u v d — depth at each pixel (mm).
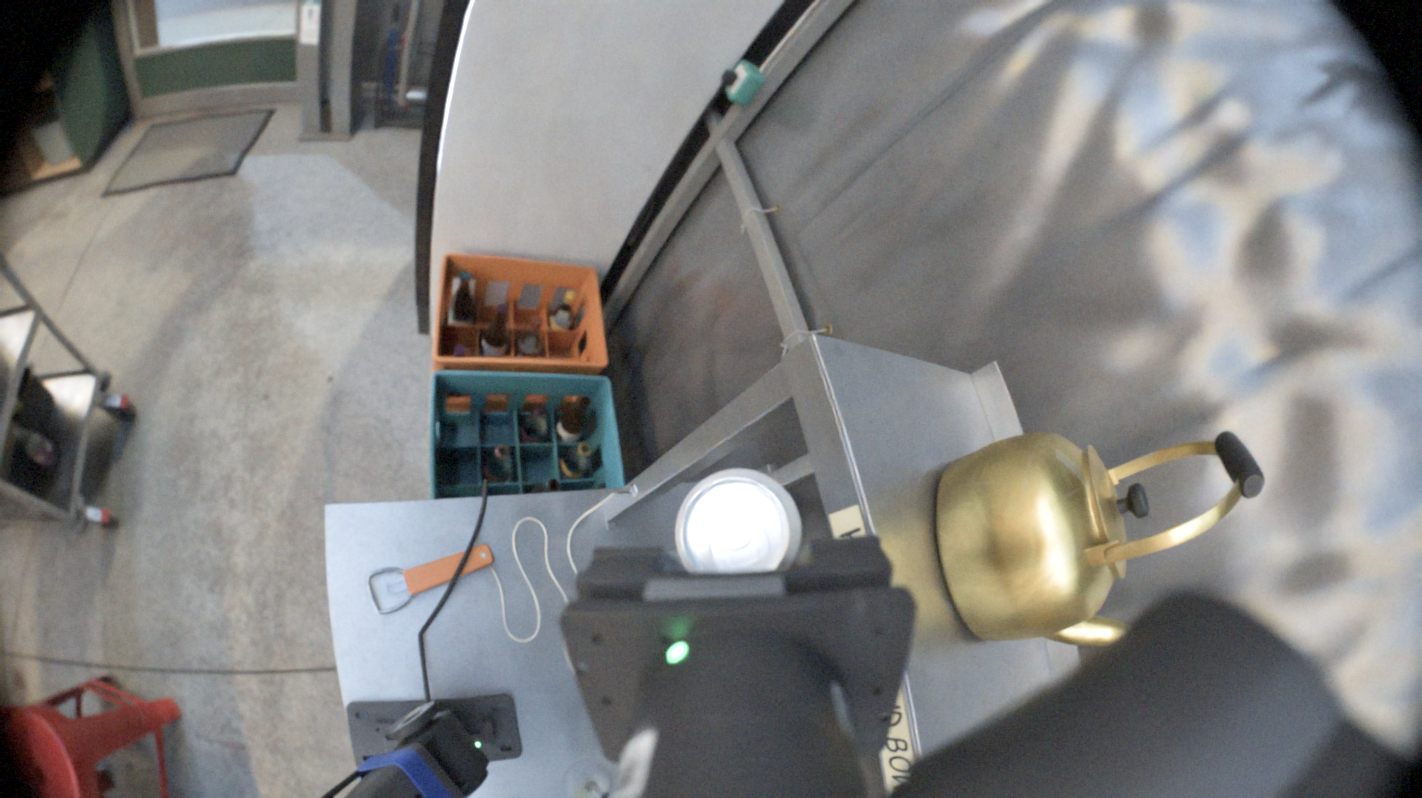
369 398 1100
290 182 1049
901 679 115
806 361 249
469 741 276
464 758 258
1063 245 353
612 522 548
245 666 644
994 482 216
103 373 412
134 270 571
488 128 658
